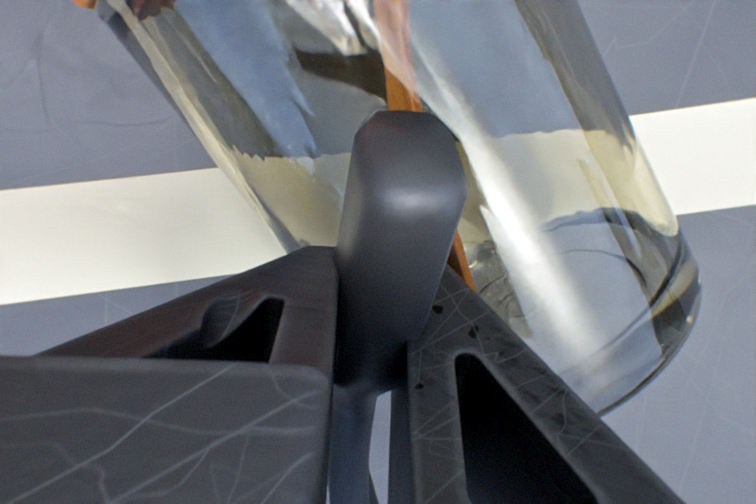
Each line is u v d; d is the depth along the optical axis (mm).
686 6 174
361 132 70
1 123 165
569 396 74
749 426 213
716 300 199
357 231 69
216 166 173
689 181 188
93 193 172
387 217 65
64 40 161
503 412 76
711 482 218
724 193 190
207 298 69
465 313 82
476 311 82
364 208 67
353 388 85
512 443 77
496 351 78
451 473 67
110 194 172
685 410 209
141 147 170
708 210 191
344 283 76
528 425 73
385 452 203
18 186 170
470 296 84
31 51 161
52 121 166
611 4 172
